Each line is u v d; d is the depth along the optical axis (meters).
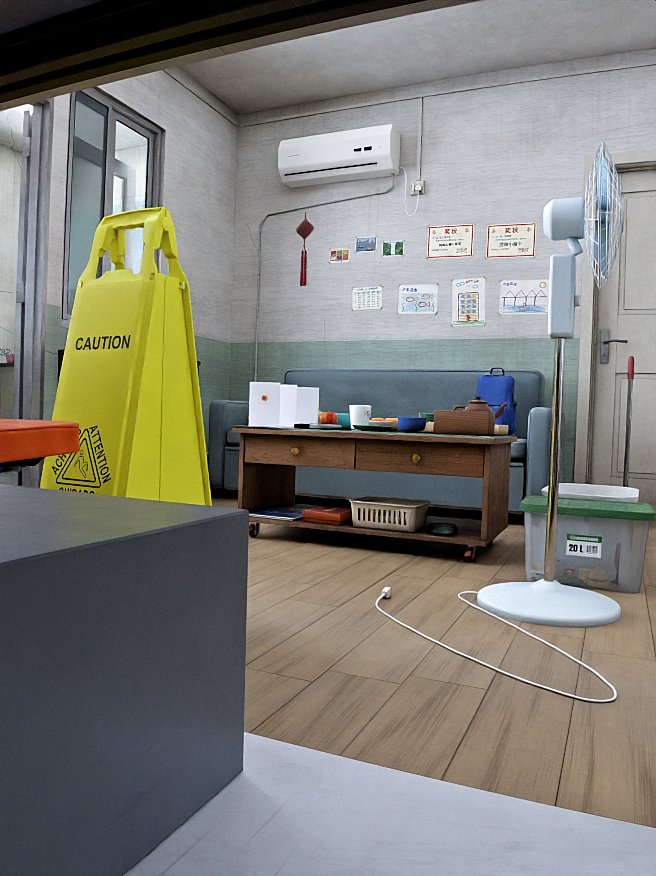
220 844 0.391
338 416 2.853
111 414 1.412
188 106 4.252
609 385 3.912
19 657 0.288
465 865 0.378
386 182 4.363
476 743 1.012
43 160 3.243
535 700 1.177
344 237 4.492
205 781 0.430
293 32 0.591
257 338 4.771
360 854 0.386
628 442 2.766
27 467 3.305
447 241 4.207
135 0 0.572
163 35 0.570
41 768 0.301
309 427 2.638
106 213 3.661
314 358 4.602
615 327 3.891
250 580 1.997
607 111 3.801
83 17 0.596
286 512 2.765
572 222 1.714
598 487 2.656
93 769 0.333
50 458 1.486
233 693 0.459
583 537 2.000
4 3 0.591
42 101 3.210
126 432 1.393
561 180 3.918
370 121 4.398
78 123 3.434
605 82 3.800
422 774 0.916
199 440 1.598
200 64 4.098
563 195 3.916
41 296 3.260
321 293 4.570
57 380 3.376
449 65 4.016
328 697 1.170
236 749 0.466
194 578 0.410
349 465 2.509
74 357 1.494
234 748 0.463
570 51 3.781
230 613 0.451
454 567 2.265
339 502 3.935
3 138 5.040
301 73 4.184
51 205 3.274
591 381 3.882
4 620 0.280
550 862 0.381
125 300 1.450
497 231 4.079
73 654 0.319
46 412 3.320
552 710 1.136
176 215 4.206
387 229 4.368
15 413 3.362
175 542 0.391
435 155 4.226
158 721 0.382
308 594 1.860
